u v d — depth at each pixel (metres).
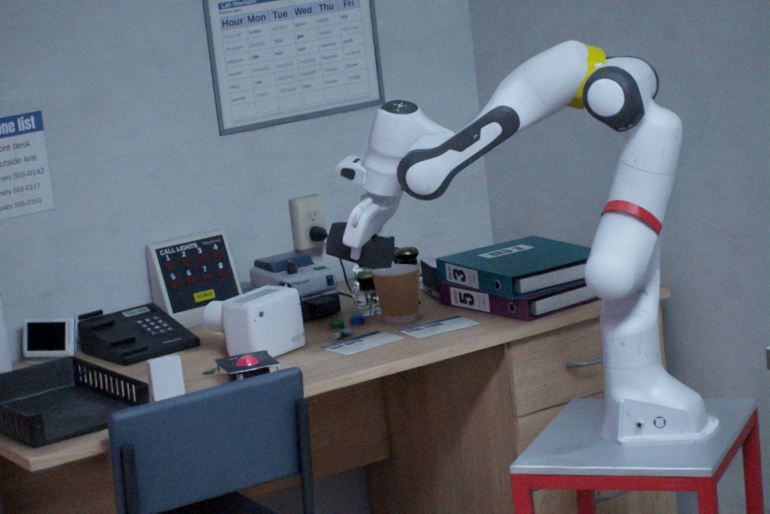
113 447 3.655
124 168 4.449
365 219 3.835
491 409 4.300
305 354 4.145
